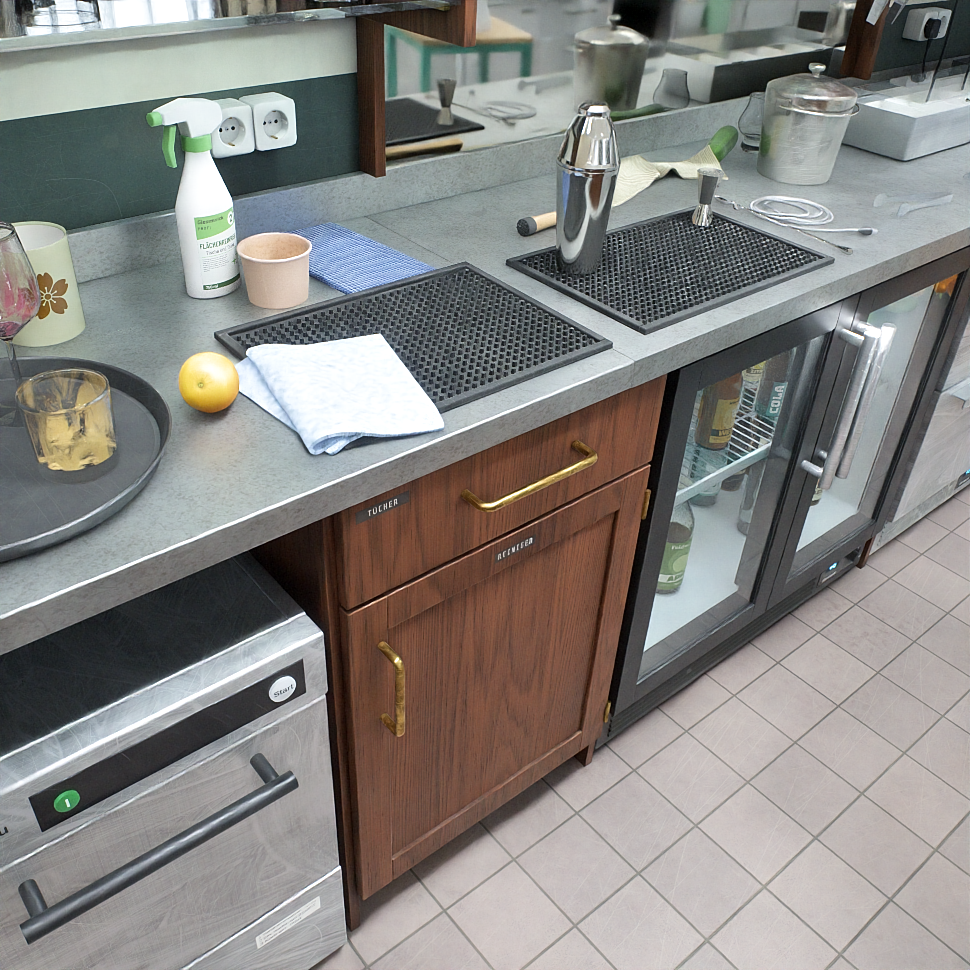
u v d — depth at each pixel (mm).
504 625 1303
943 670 1995
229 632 1034
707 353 1268
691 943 1484
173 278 1307
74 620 809
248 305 1247
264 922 1252
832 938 1499
